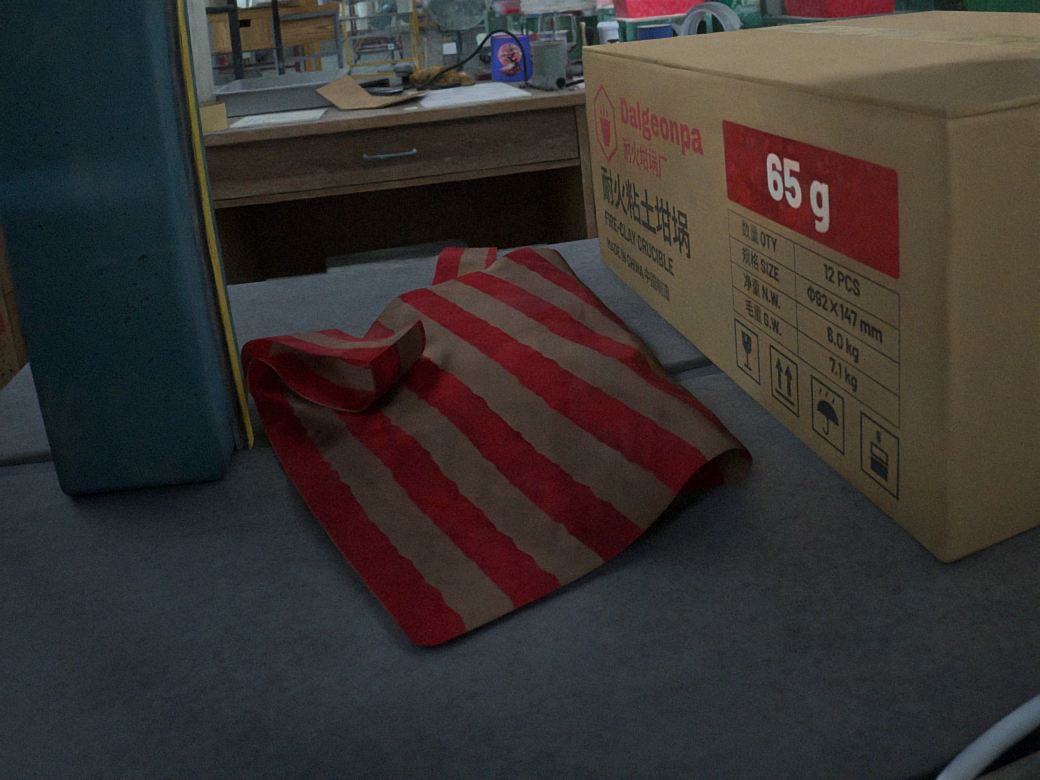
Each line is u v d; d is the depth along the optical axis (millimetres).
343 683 246
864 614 264
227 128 1622
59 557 309
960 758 144
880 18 708
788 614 268
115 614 276
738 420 410
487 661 256
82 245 347
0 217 338
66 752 213
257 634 268
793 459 369
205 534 329
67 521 335
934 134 272
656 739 220
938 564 284
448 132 1719
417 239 2257
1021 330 281
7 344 1550
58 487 362
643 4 6034
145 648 259
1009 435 284
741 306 430
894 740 210
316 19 4508
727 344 452
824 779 200
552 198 2180
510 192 2312
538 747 219
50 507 345
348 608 283
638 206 568
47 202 342
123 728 223
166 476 362
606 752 216
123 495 357
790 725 220
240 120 1698
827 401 354
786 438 388
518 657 257
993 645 240
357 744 221
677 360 487
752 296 416
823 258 347
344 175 1671
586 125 1791
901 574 281
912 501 297
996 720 211
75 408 350
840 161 328
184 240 370
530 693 241
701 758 212
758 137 392
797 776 202
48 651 255
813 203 350
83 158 345
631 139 568
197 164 395
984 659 235
